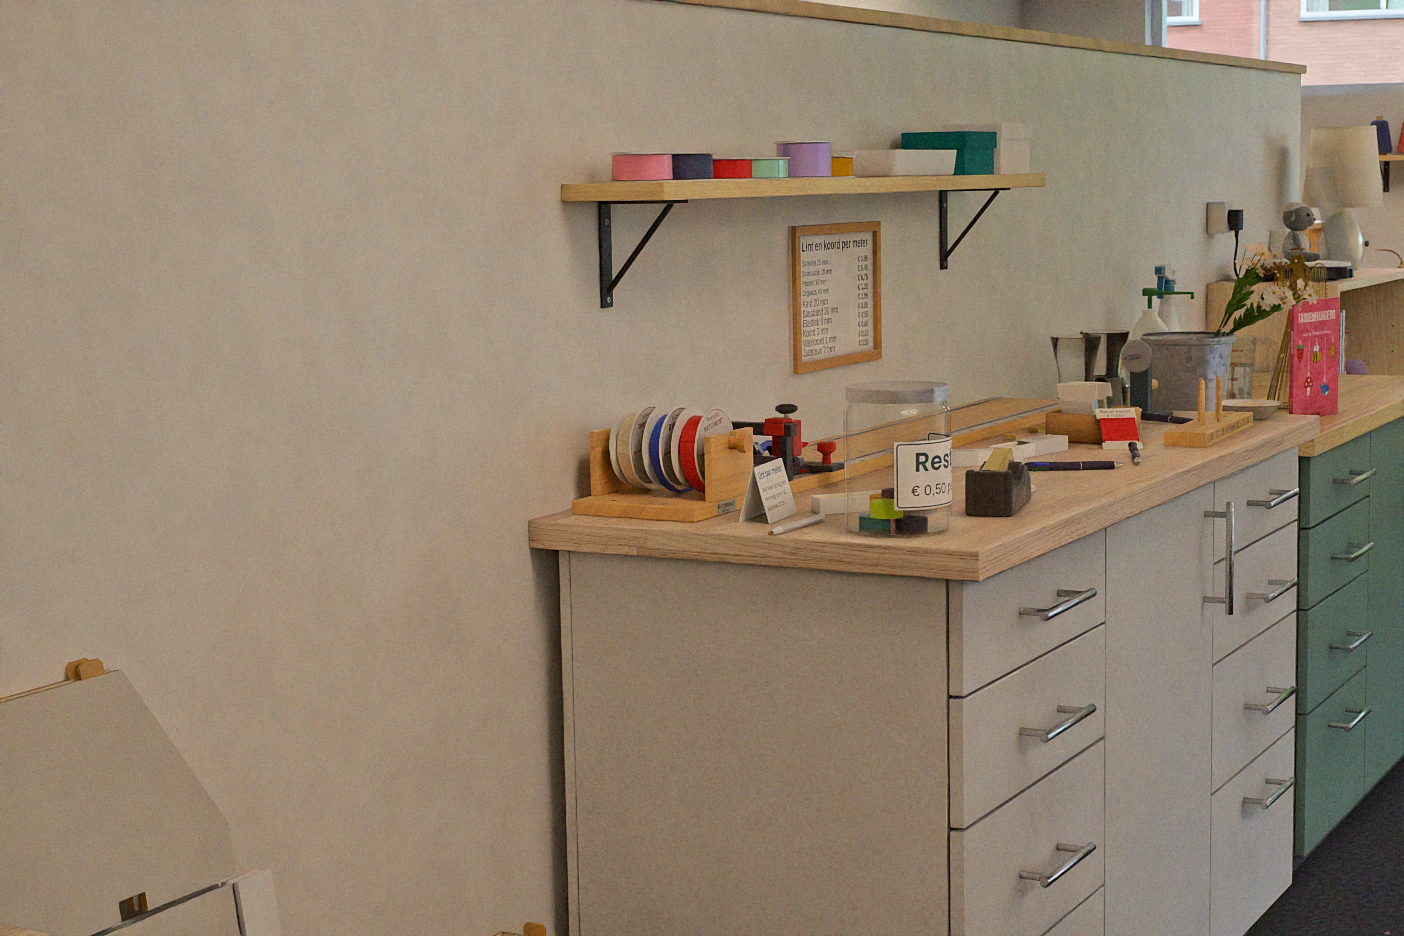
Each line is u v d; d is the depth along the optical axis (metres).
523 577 2.802
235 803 2.351
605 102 2.918
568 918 2.930
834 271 3.510
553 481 2.852
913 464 2.587
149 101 2.193
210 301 2.282
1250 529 3.571
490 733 2.755
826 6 3.432
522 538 2.796
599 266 2.923
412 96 2.559
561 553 2.810
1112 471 3.146
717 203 3.188
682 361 3.123
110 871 2.131
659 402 3.073
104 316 2.154
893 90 3.684
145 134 2.191
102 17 2.134
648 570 2.750
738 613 2.696
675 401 3.111
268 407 2.367
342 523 2.484
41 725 2.077
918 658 2.588
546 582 2.848
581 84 2.866
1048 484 3.028
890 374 3.725
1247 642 3.596
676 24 3.066
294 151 2.385
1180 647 3.278
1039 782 2.799
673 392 3.105
